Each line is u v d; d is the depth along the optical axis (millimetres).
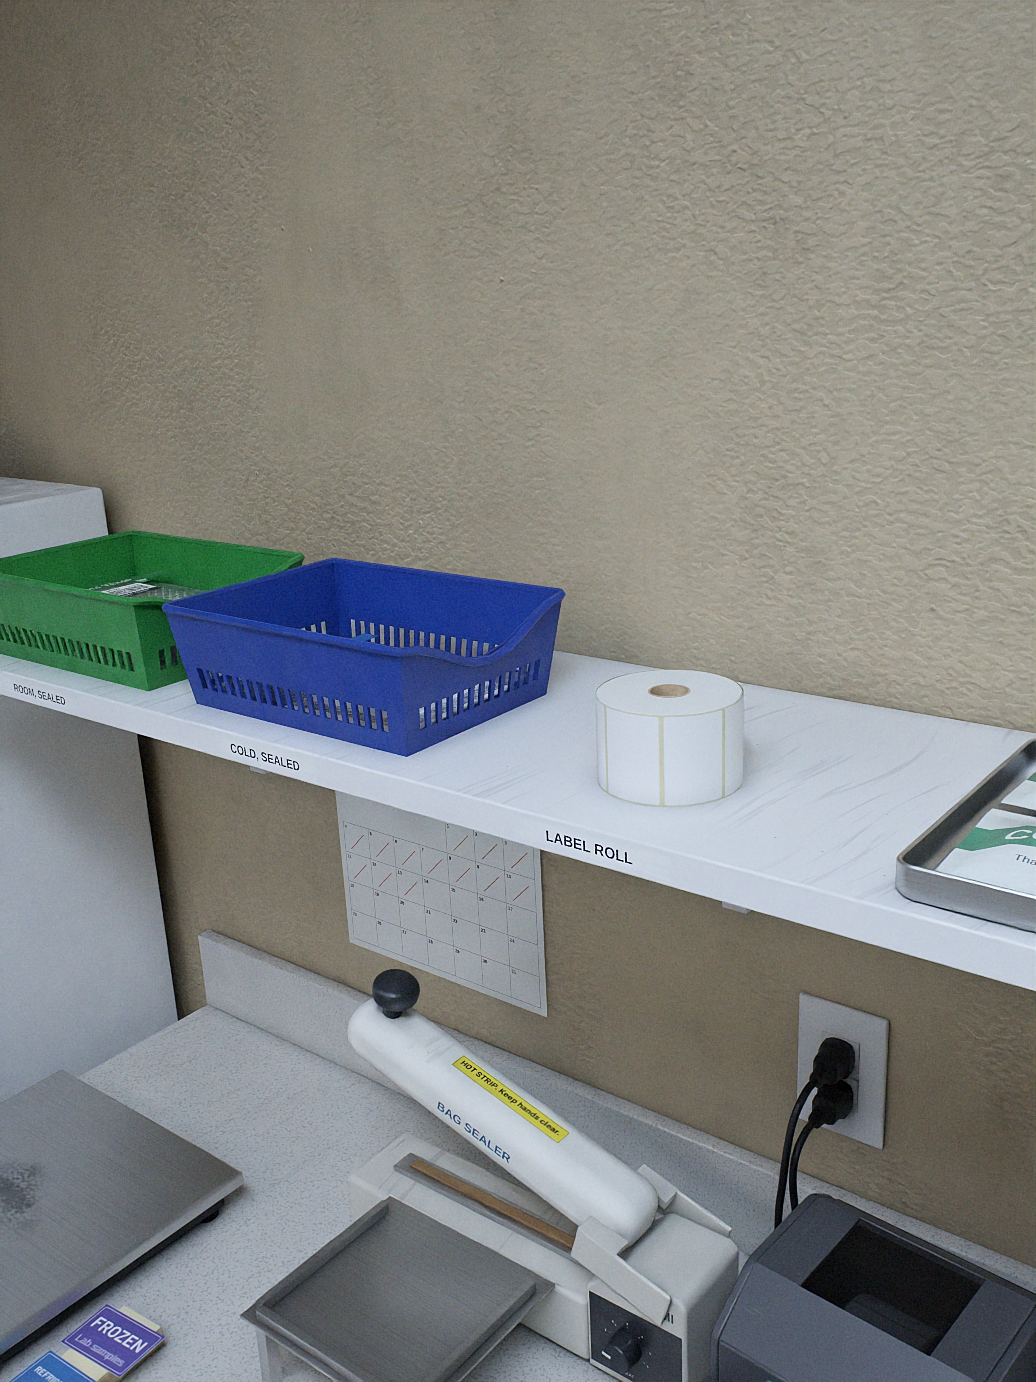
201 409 1412
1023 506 905
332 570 1202
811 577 1019
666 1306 1019
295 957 1577
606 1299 1067
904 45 872
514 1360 1120
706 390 1031
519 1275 1111
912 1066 1082
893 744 931
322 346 1276
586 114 1031
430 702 954
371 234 1200
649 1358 1054
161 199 1362
